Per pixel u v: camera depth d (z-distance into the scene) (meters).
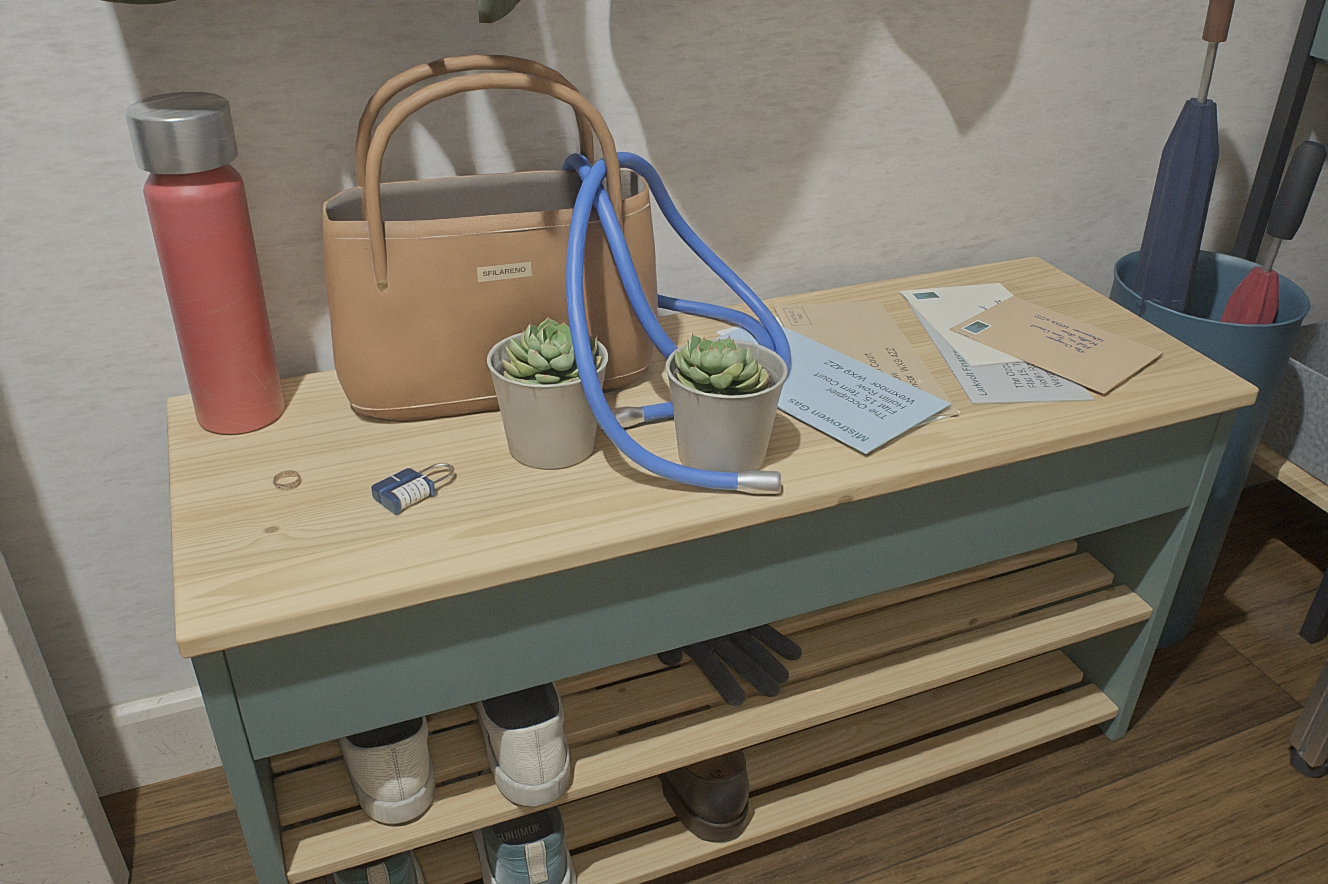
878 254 1.175
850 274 1.174
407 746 0.843
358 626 0.736
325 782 0.908
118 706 1.090
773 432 0.889
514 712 0.953
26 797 0.907
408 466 0.837
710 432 0.802
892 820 1.121
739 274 1.119
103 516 0.985
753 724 0.974
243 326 0.829
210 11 0.815
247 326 0.831
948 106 1.114
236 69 0.842
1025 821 1.122
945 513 0.909
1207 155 1.049
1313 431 1.344
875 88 1.070
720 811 1.010
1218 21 0.987
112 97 0.818
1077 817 1.127
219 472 0.824
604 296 0.882
